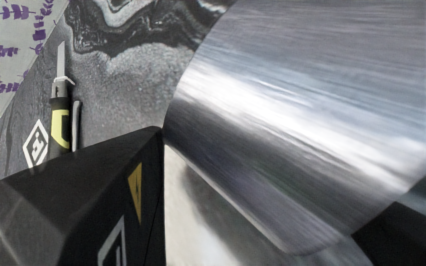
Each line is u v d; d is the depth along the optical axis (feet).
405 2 0.177
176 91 0.224
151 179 0.219
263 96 0.168
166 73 0.541
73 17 1.077
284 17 0.193
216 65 0.198
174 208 0.412
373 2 0.184
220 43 0.205
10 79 1.091
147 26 0.667
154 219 0.202
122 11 0.799
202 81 0.203
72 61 0.885
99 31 0.846
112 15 0.834
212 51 0.205
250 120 0.172
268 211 0.180
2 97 1.094
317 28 0.174
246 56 0.185
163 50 0.581
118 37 0.743
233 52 0.193
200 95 0.203
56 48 1.049
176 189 0.420
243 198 0.196
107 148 0.201
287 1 0.214
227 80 0.188
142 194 0.186
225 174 0.199
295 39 0.175
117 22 0.789
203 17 0.544
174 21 0.602
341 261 0.305
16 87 1.138
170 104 0.233
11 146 0.914
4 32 0.974
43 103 0.893
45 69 1.027
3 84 1.070
